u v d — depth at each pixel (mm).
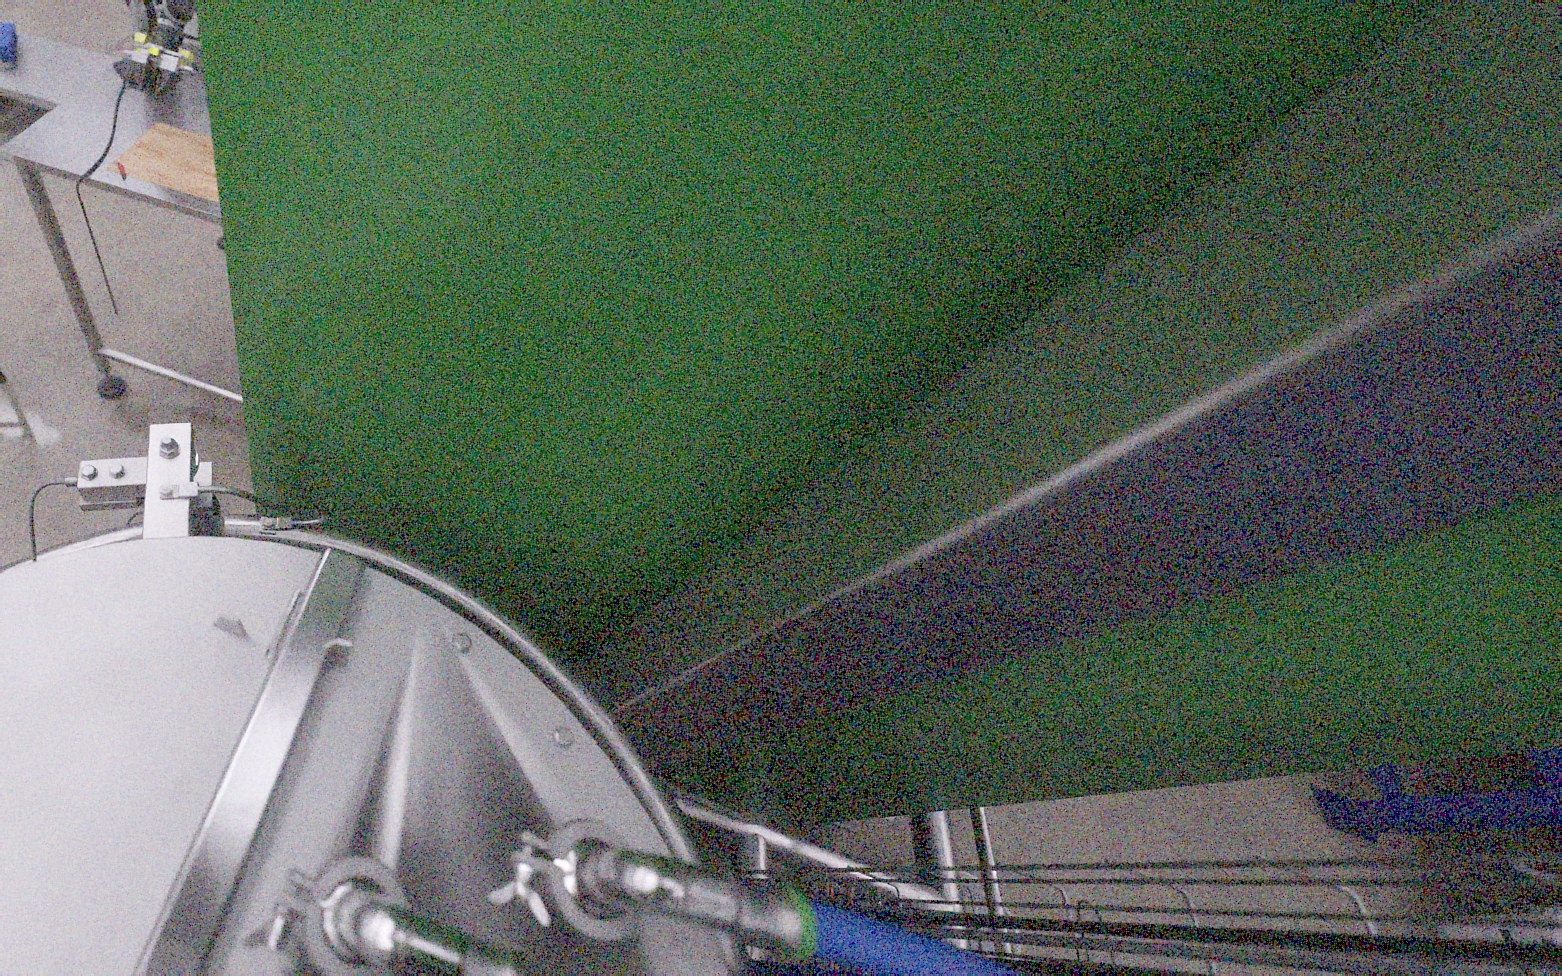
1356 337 227
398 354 638
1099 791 800
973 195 366
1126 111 317
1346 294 230
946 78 331
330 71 442
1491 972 356
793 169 388
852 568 436
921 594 408
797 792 1155
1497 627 454
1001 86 326
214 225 2898
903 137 357
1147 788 759
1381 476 259
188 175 1527
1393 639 490
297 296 625
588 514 731
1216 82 299
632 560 771
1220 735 643
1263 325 252
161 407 2278
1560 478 237
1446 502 257
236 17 436
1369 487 263
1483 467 243
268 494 982
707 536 686
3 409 2223
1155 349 289
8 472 2080
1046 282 387
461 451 724
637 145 409
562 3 365
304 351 686
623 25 363
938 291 413
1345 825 1713
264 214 560
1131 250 317
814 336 467
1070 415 319
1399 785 1670
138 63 1483
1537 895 1679
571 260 489
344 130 472
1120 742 709
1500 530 404
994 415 364
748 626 538
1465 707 515
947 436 393
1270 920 1600
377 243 541
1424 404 235
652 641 718
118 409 2259
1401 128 231
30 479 2071
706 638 600
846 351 467
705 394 542
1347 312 228
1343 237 237
